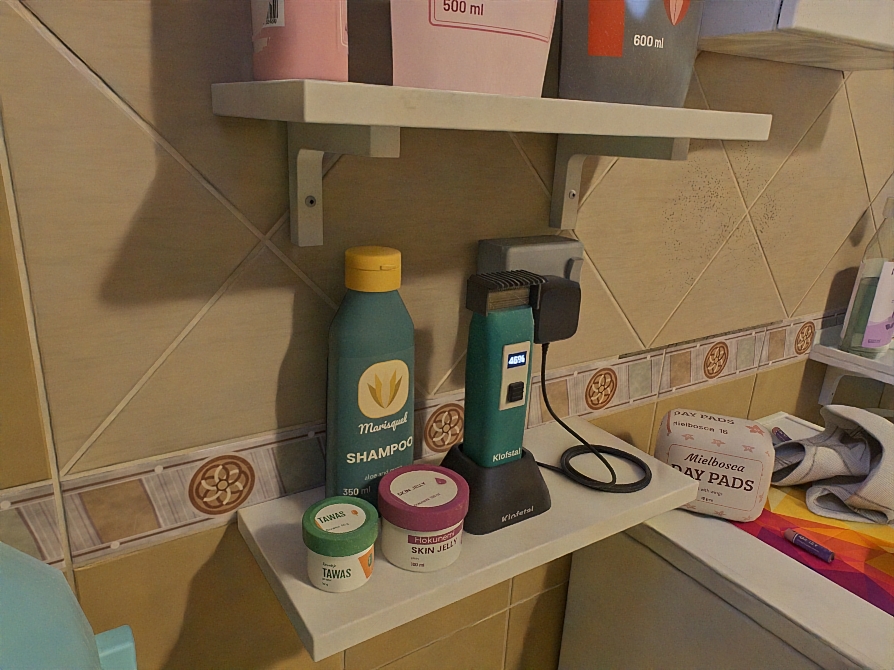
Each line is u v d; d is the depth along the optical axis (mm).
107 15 361
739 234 749
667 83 470
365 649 612
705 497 643
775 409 919
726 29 524
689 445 635
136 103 380
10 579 169
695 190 683
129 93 377
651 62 451
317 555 403
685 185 671
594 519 499
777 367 890
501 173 538
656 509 536
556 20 524
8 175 359
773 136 729
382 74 457
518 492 486
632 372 715
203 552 489
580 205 601
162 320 423
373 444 462
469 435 489
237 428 475
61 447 413
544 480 550
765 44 566
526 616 738
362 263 424
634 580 662
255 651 542
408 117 311
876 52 591
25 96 351
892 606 549
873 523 665
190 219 415
